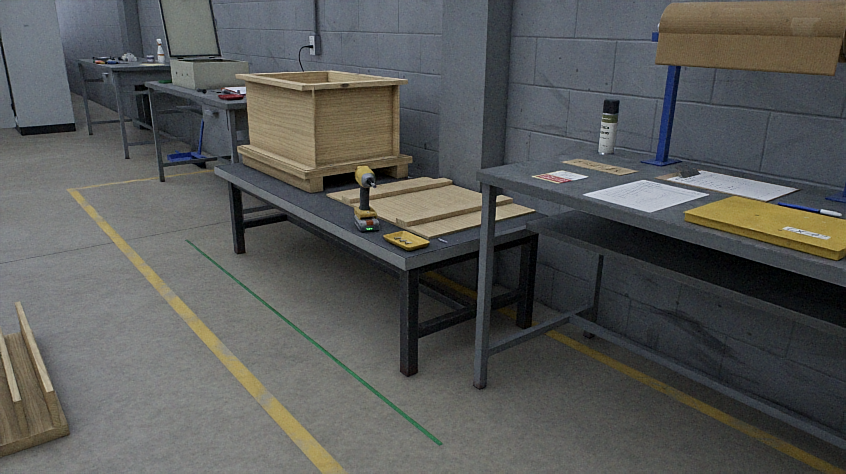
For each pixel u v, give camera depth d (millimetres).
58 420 1901
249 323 2671
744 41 1654
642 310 2458
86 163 5650
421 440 1931
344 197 2658
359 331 2614
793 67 1571
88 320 2677
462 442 1924
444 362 2381
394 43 3399
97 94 9723
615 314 2568
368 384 2228
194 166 5578
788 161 1922
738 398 1942
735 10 1669
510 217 2482
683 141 2184
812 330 1962
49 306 2804
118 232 3804
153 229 3867
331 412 2065
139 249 3524
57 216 4102
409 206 2602
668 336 2387
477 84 2737
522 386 2228
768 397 2118
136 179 5093
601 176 1907
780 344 2051
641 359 2419
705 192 1737
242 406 2091
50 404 1874
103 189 4777
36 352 2081
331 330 2619
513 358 2416
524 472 1797
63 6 10554
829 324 1413
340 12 3765
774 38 1594
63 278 3112
